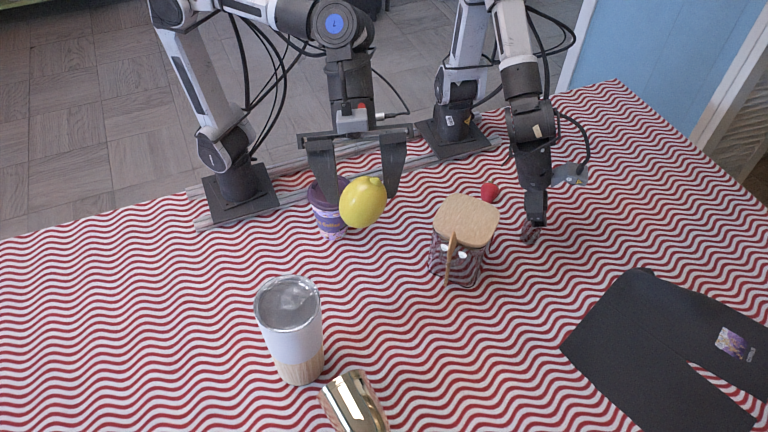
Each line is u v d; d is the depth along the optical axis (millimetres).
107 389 801
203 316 890
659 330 896
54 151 2155
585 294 942
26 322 870
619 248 1014
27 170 2079
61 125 2263
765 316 922
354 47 667
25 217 1921
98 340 854
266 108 2378
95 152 2158
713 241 1032
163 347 850
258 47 2703
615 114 1288
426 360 851
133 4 2962
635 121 1273
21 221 1908
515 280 958
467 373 838
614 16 1931
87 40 2707
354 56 650
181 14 710
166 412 781
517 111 785
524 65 784
